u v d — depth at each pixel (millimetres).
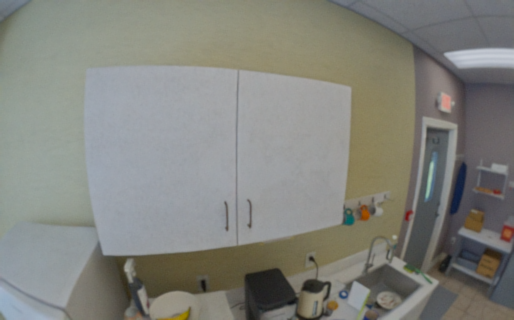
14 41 425
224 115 662
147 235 615
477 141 1982
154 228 622
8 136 530
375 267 1385
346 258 1404
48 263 402
